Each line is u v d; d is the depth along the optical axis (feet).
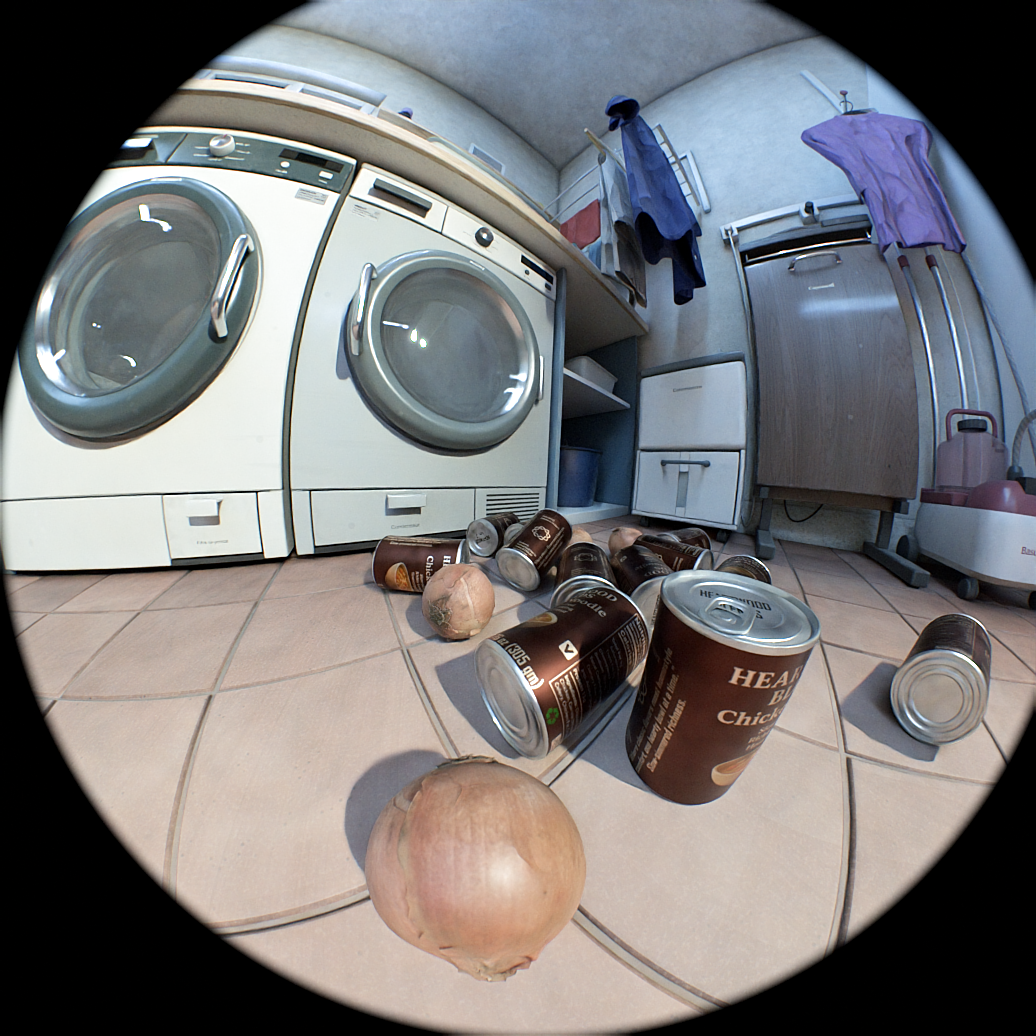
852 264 0.864
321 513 1.106
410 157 0.840
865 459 1.130
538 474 2.199
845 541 1.543
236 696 0.287
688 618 0.269
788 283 1.348
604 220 1.653
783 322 1.474
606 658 0.415
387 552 0.875
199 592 0.552
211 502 0.674
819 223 1.158
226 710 0.244
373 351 1.065
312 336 0.941
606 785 0.291
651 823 0.213
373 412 1.237
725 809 0.203
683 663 0.267
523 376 1.828
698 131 1.634
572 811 0.249
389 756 0.307
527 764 0.336
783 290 1.400
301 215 0.684
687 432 2.097
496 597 0.987
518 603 0.951
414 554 0.887
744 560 0.816
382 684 0.475
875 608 0.623
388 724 0.375
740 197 1.707
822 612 0.715
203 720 0.194
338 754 0.278
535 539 1.031
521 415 1.805
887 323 0.801
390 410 1.205
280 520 0.960
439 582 0.653
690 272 1.548
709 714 0.227
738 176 1.594
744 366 1.686
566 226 2.826
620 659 0.435
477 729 0.404
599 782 0.298
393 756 0.309
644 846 0.179
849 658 0.432
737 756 0.205
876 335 0.901
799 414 1.508
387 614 0.777
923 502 0.851
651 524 2.769
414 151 0.802
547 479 2.321
